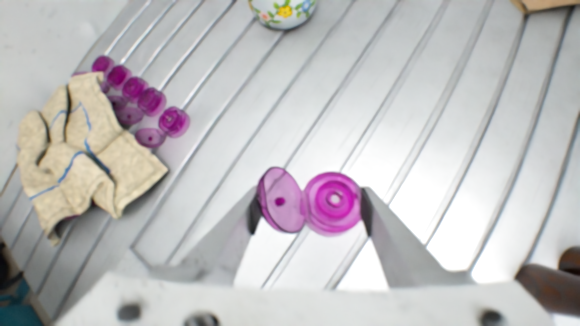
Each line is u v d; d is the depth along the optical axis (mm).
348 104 369
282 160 366
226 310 64
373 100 364
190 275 88
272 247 340
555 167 293
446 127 336
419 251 106
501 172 308
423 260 100
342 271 329
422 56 367
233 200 365
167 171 396
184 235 370
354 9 408
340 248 325
